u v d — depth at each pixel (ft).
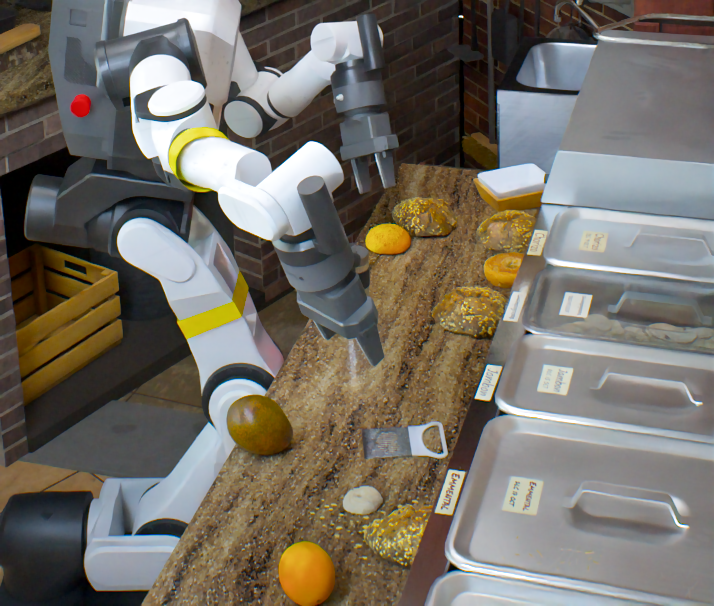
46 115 11.300
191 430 11.899
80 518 9.124
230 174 6.099
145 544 8.967
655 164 7.056
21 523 9.136
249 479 6.504
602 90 7.885
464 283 8.032
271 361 8.816
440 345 7.456
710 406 5.560
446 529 5.034
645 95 7.793
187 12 7.877
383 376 7.217
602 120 7.510
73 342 12.459
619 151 7.149
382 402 7.010
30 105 11.153
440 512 5.117
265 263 13.662
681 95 7.771
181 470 9.146
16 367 11.493
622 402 5.635
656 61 8.247
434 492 6.360
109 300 12.777
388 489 6.393
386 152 8.395
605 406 5.589
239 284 8.799
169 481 9.251
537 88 9.550
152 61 7.179
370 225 8.726
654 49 8.425
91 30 7.964
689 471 5.200
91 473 11.465
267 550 6.059
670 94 7.790
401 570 5.909
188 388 12.471
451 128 15.746
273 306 13.679
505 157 9.689
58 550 9.074
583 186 7.206
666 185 7.070
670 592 4.639
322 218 5.861
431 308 7.800
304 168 5.975
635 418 5.509
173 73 7.061
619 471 5.217
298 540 6.108
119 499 9.437
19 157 11.144
